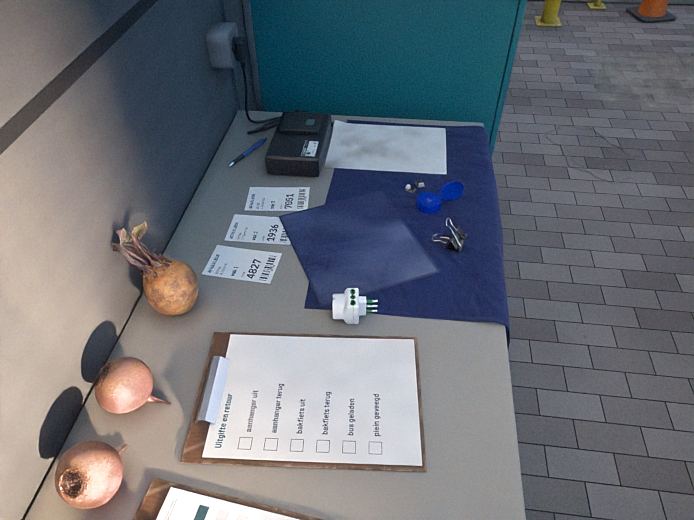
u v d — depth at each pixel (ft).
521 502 2.226
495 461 2.352
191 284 2.837
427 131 4.251
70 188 2.359
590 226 7.993
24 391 2.170
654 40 12.560
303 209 3.600
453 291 3.054
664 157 9.212
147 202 3.089
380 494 2.260
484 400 2.564
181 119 3.459
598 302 6.949
